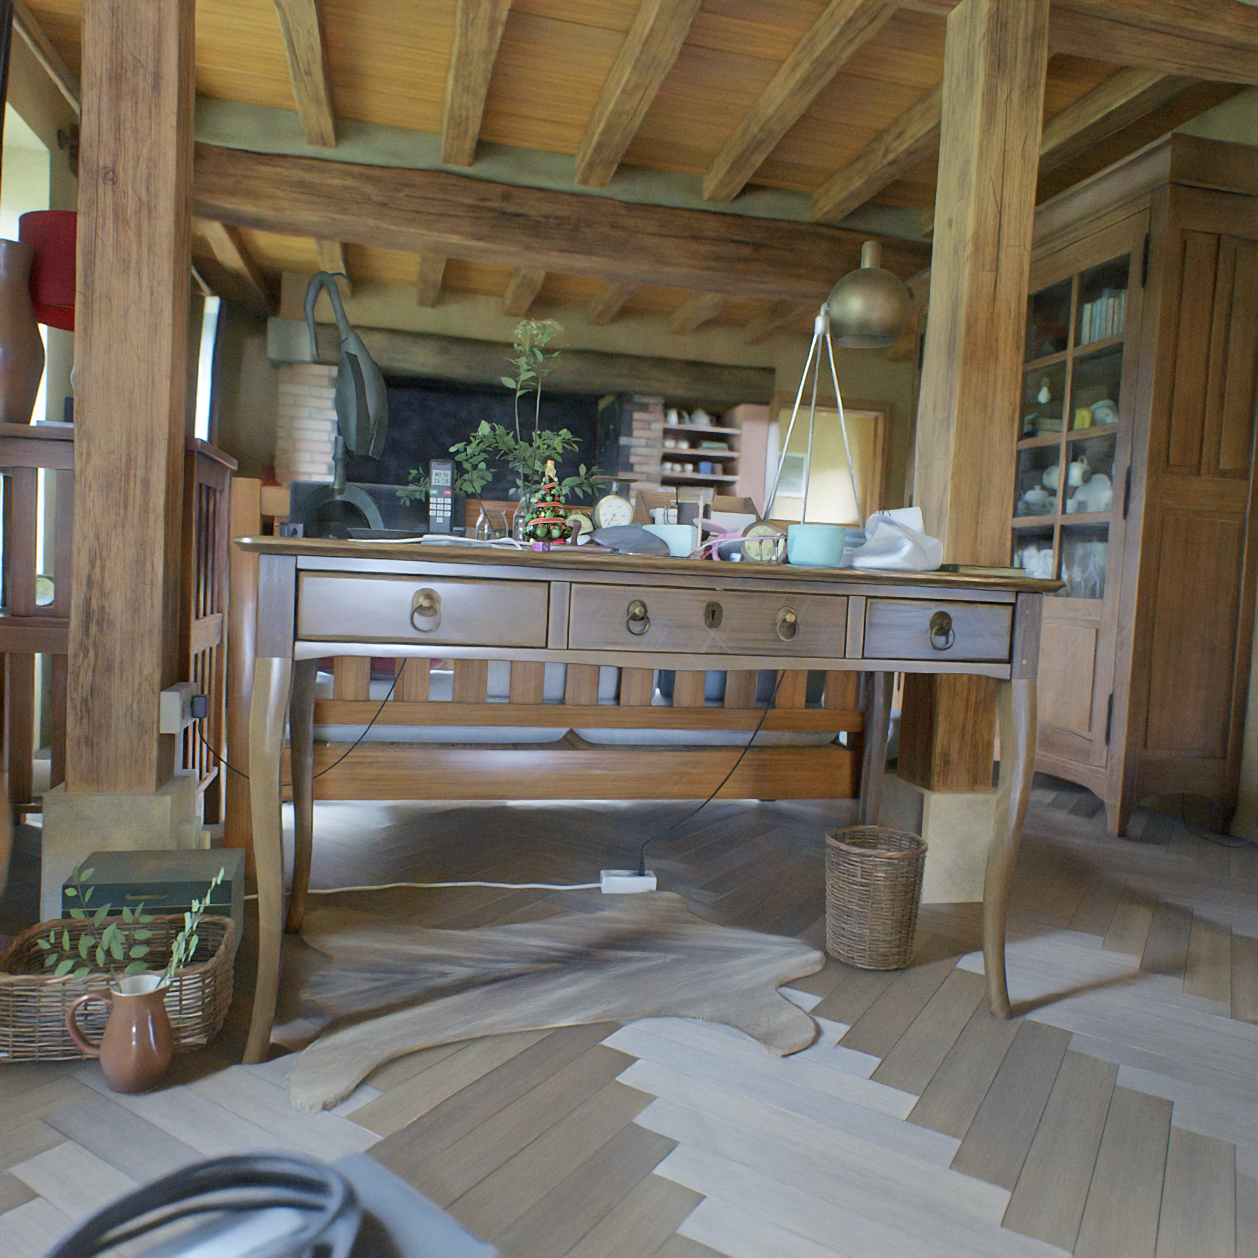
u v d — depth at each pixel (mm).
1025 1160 1276
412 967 1751
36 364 2158
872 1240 1103
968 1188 1208
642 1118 1327
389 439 6798
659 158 3984
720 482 6744
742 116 3581
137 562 1900
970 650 1634
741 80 3327
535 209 3978
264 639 1383
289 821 2727
